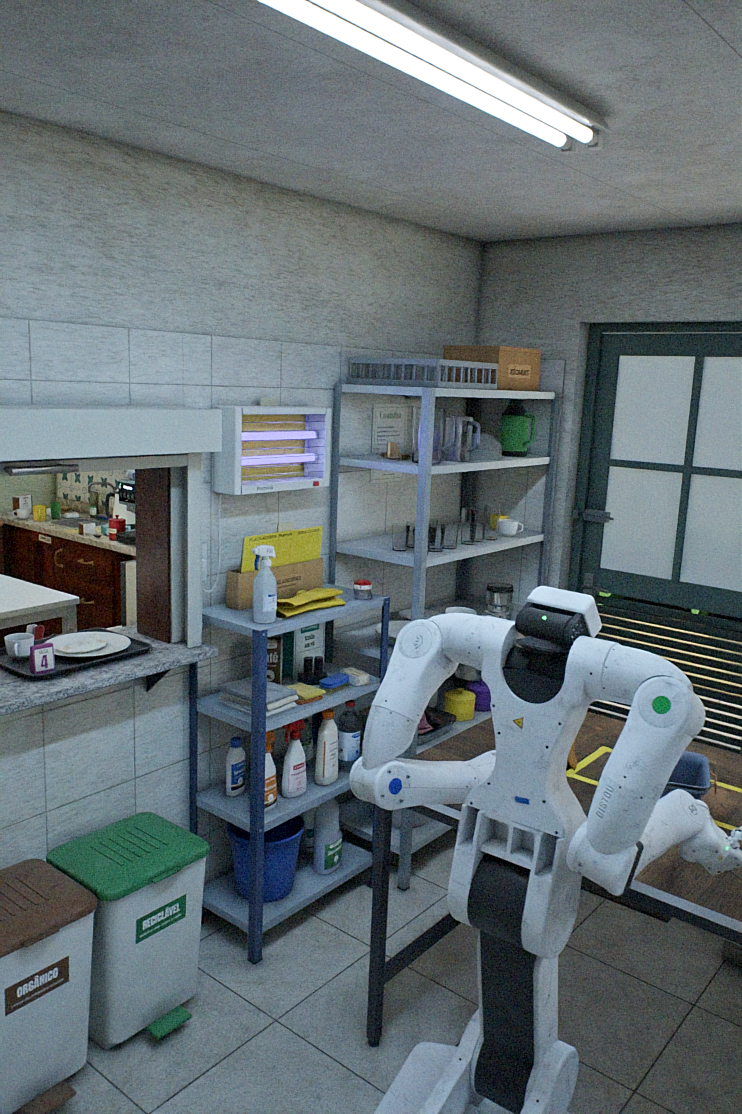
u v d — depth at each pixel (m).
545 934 1.514
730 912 1.793
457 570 3.976
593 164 2.389
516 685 1.571
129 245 2.441
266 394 2.914
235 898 2.957
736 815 2.209
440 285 3.573
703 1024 2.629
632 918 3.143
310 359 3.048
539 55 1.625
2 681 2.369
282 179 2.721
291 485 2.915
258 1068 2.392
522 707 1.557
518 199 2.870
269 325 2.888
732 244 3.134
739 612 3.389
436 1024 2.583
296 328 2.985
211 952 2.864
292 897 2.976
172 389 2.618
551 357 3.628
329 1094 2.315
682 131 2.058
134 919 2.366
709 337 3.330
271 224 2.828
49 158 2.227
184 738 2.866
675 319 3.293
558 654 1.540
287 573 2.965
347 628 3.434
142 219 2.460
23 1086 2.188
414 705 1.616
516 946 1.609
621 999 2.722
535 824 1.546
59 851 2.463
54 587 5.322
